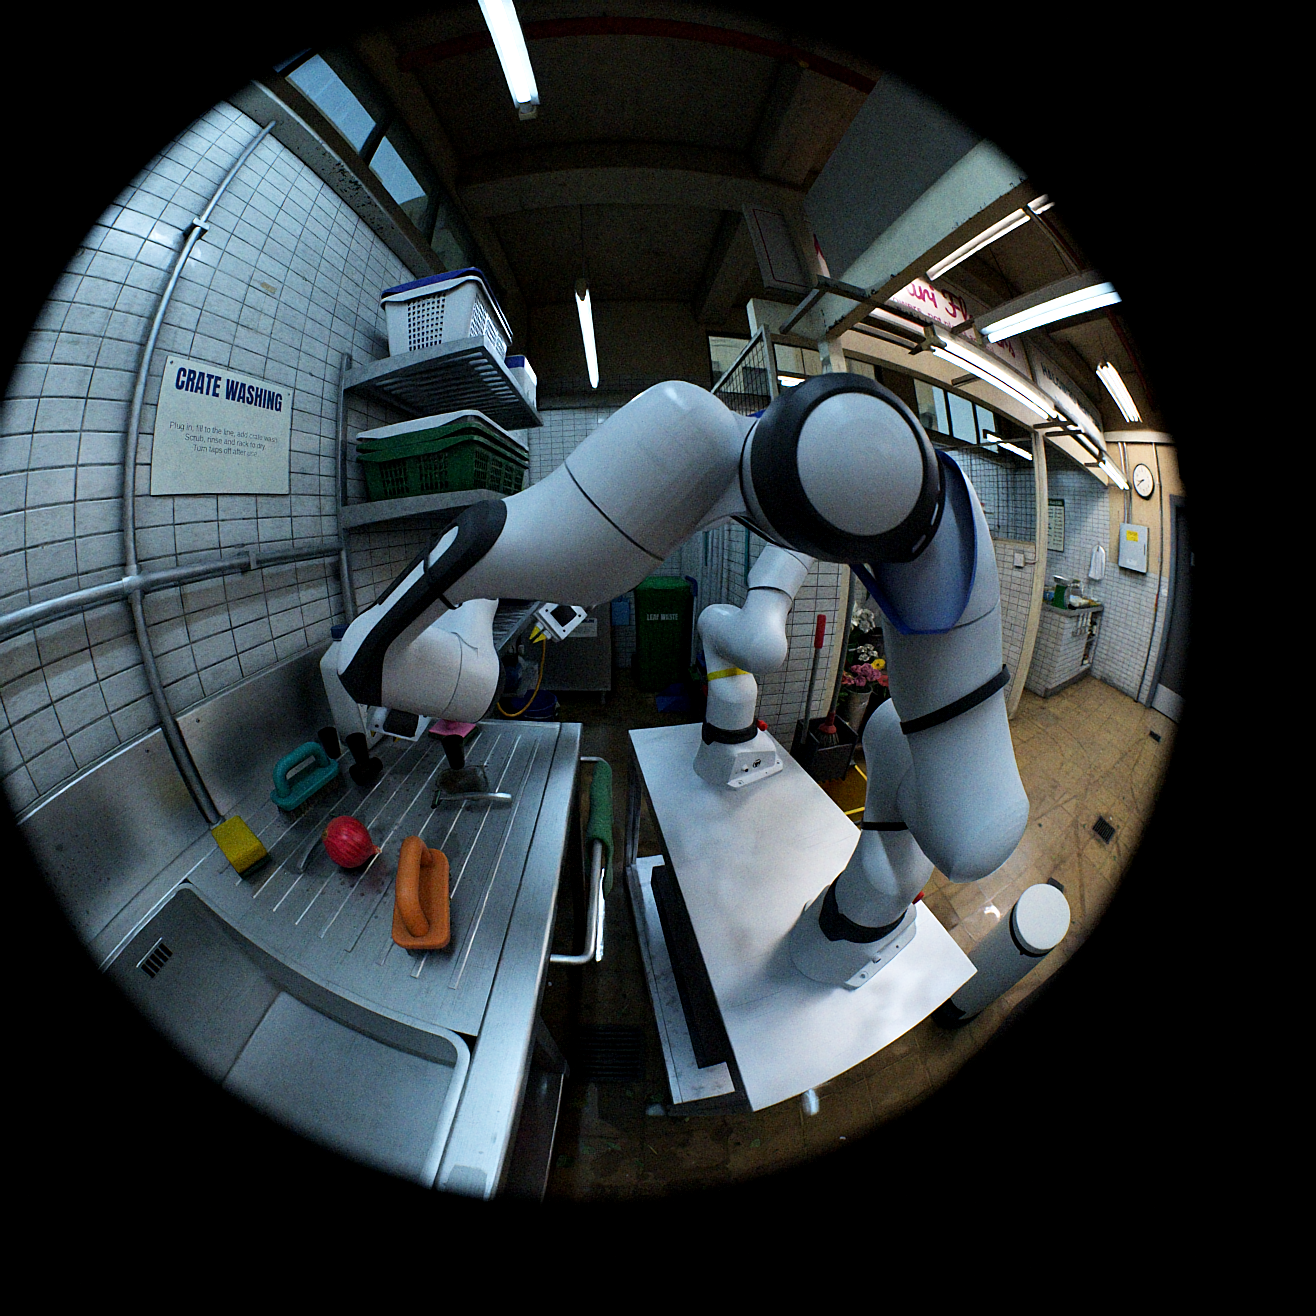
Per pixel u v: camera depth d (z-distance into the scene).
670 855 0.538
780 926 0.347
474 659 0.364
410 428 0.751
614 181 1.026
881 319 1.013
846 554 0.149
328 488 0.747
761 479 0.166
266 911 0.230
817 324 1.075
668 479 0.213
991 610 0.146
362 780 0.543
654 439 0.208
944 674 0.171
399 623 0.267
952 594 0.158
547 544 0.240
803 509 0.147
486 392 1.023
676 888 0.486
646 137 0.819
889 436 0.115
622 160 0.906
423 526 1.262
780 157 0.668
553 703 2.097
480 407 1.162
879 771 0.272
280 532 0.601
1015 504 2.443
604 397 2.753
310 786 0.454
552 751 0.687
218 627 0.441
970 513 0.144
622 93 0.514
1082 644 1.148
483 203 1.132
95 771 0.128
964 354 0.669
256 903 0.234
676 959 0.616
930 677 0.181
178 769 0.291
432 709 0.337
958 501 0.147
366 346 0.794
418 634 0.283
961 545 0.149
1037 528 1.152
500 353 1.020
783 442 0.143
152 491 0.280
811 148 0.530
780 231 0.979
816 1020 0.170
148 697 0.273
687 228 1.586
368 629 0.287
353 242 0.578
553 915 0.331
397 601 0.266
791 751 1.273
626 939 0.854
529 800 0.543
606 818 0.540
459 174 0.962
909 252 0.436
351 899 0.302
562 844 0.445
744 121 0.567
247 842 0.296
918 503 0.122
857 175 0.433
